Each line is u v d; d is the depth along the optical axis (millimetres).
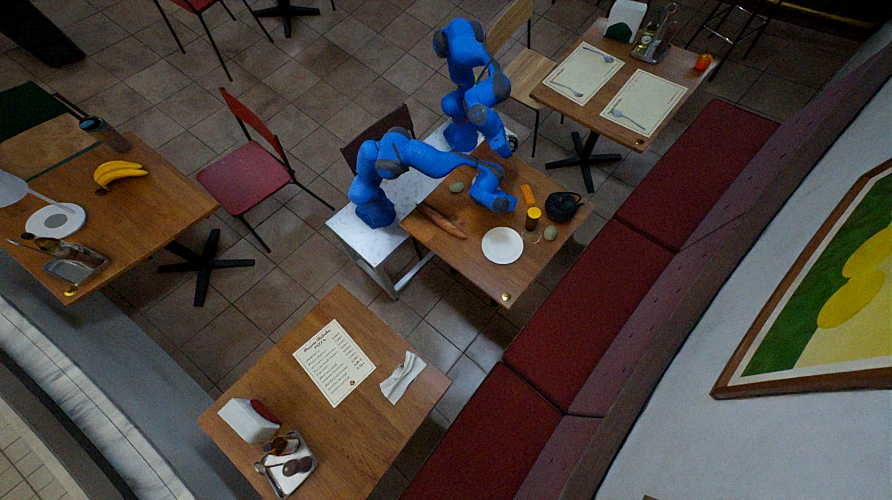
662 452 1103
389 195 2237
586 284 2159
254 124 2366
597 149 3075
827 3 3278
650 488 1044
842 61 3270
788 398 822
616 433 1374
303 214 2927
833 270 1013
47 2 3774
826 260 1075
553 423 1890
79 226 2040
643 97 2287
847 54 3293
